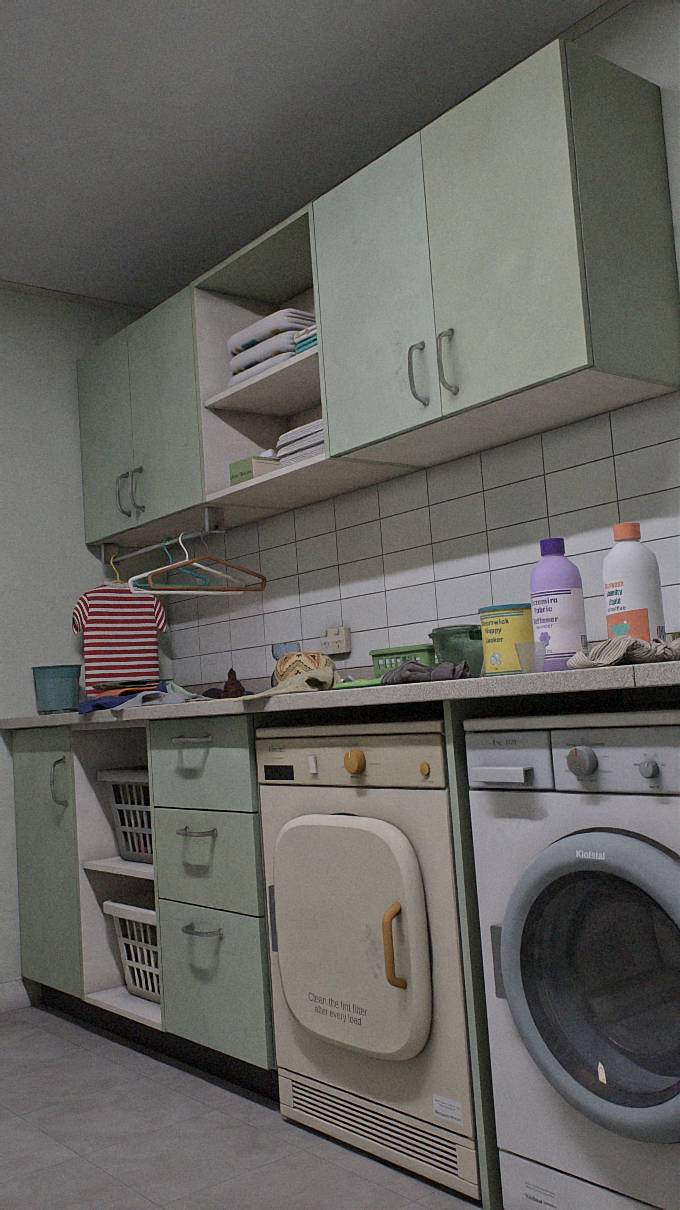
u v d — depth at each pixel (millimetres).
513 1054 1835
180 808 2708
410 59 2576
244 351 3089
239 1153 2204
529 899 1750
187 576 3849
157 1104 2514
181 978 2672
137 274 3710
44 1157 2256
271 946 2382
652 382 2212
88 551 3785
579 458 2487
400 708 2740
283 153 2969
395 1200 1951
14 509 3634
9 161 2914
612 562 1998
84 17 2342
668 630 2301
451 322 2351
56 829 3244
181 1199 2015
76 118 2729
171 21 2375
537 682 1730
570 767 1709
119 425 3556
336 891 2146
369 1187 2010
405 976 1987
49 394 3761
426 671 2156
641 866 1581
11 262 3546
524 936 1767
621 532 2012
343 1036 2128
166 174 3040
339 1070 2195
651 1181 1621
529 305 2178
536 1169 1798
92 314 3901
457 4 2385
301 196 3226
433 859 1982
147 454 3409
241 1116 2403
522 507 2621
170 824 2716
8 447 3646
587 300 2090
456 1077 1935
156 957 3164
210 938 2568
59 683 3487
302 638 3319
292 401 3173
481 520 2728
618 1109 1615
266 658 3465
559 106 2120
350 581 3134
